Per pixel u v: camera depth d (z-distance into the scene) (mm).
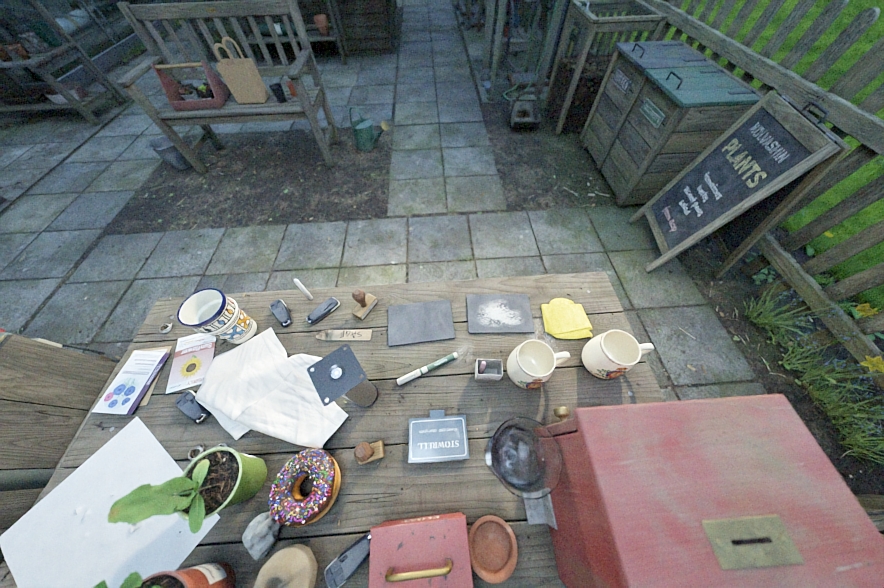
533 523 409
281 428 476
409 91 3012
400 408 502
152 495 327
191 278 1677
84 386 980
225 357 552
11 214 2025
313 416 492
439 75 3227
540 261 1705
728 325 1455
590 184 2104
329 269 1697
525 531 407
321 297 634
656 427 272
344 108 2826
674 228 1520
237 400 501
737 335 1423
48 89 2643
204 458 390
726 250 1520
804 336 1230
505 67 3314
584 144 2339
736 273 1635
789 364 1337
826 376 1218
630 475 251
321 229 1887
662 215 1616
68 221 1973
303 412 497
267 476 449
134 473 454
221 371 534
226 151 2436
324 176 2217
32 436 851
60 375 921
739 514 235
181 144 2056
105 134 2623
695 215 1417
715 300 1538
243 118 1944
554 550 390
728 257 1507
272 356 555
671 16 1926
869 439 1127
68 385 939
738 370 1324
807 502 238
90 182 2221
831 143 973
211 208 2028
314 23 3396
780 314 1438
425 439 461
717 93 1408
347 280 1650
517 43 2951
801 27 3681
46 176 2278
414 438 462
